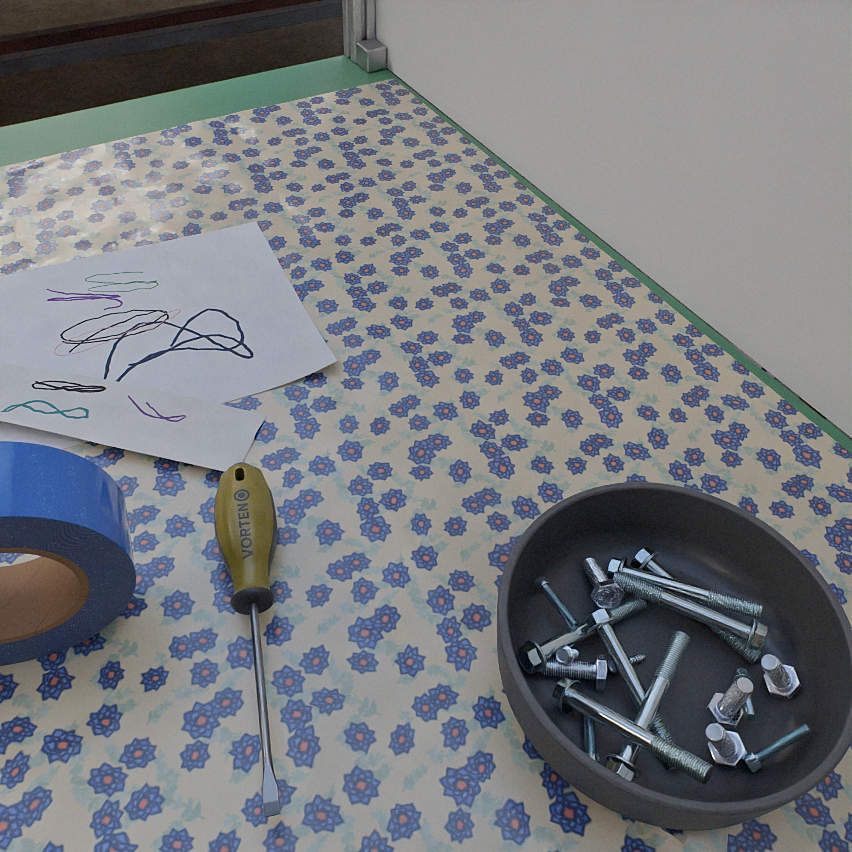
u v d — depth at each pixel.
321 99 0.917
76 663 0.452
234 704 0.440
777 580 0.470
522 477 0.557
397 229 0.751
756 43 0.546
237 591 0.456
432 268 0.713
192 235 0.728
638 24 0.626
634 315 0.683
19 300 0.656
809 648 0.450
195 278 0.687
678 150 0.638
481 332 0.657
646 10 0.614
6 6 2.764
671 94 0.624
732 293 0.646
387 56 0.969
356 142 0.855
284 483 0.544
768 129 0.562
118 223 0.736
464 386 0.615
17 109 2.291
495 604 0.490
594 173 0.732
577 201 0.767
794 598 0.461
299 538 0.515
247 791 0.410
